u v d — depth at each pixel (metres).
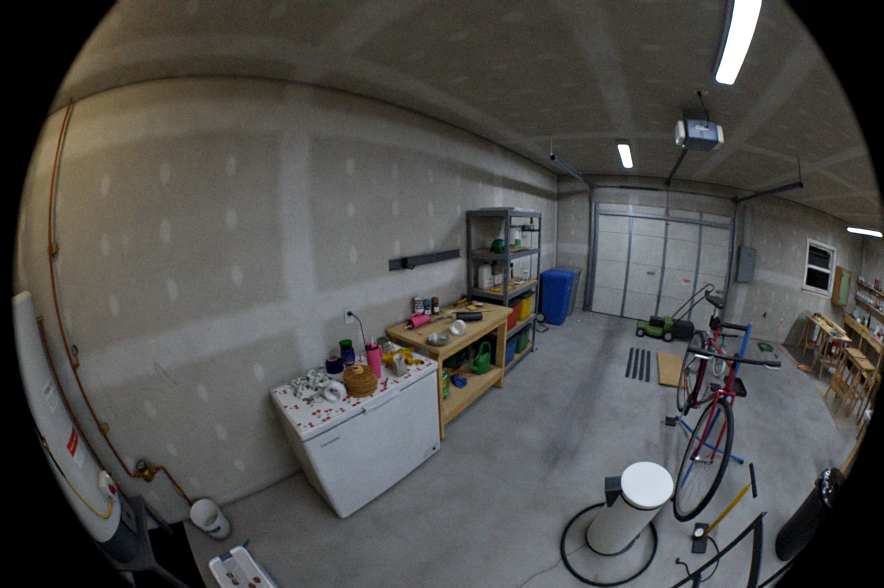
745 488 0.515
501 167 3.225
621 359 3.152
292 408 1.180
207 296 1.080
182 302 0.959
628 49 0.827
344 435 1.217
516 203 3.656
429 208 2.352
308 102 1.323
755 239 2.657
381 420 1.415
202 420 1.027
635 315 4.467
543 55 1.093
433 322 2.279
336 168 1.604
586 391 2.594
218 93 0.859
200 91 0.764
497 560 0.996
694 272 3.588
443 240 2.561
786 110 0.435
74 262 0.338
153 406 0.766
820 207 1.206
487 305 2.717
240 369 1.257
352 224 1.784
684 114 1.301
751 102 0.664
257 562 0.713
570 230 5.077
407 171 2.087
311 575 0.770
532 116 2.084
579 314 4.931
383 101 1.759
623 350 3.384
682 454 1.428
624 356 3.217
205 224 1.021
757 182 2.025
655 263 4.065
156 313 0.829
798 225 1.845
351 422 1.249
